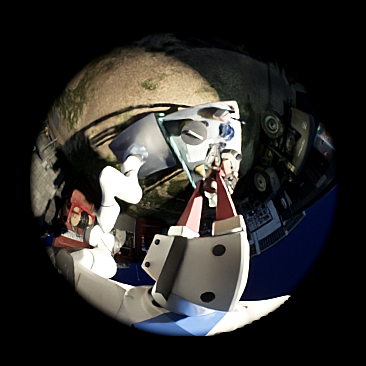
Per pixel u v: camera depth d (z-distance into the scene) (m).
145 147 0.509
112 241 0.198
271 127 0.619
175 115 0.336
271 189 1.098
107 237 0.188
